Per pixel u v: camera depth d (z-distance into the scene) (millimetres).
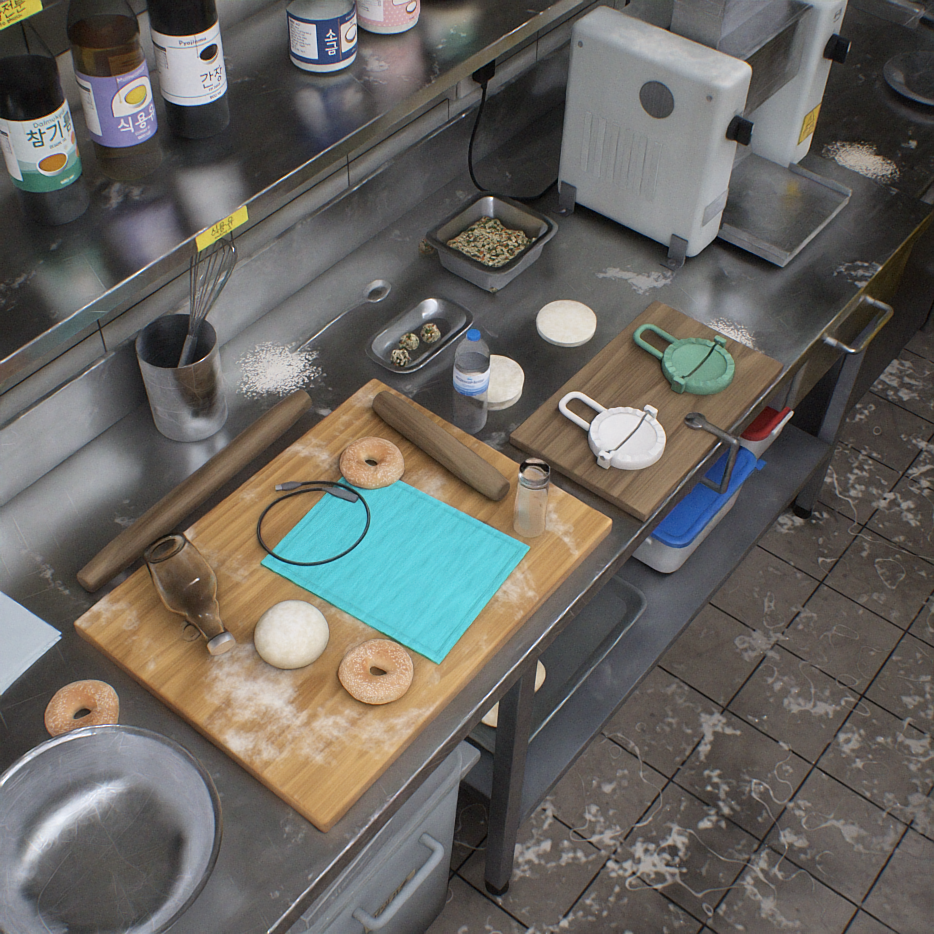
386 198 2058
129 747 1380
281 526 1641
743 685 2517
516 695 1702
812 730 2452
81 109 1473
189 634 1526
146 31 1509
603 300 1993
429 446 1701
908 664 2558
